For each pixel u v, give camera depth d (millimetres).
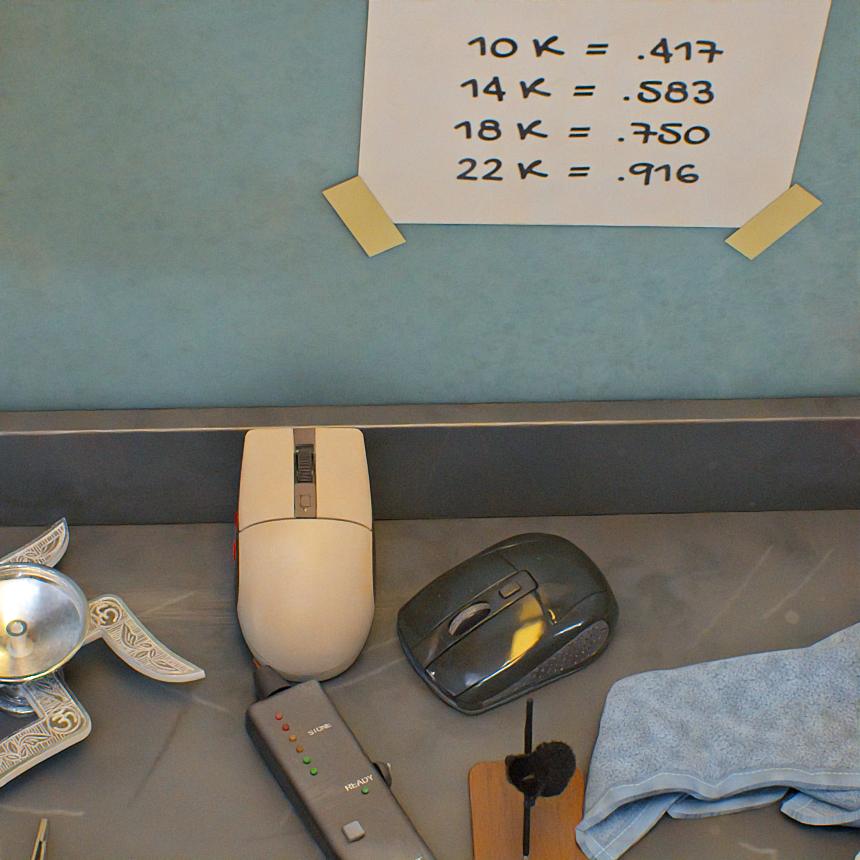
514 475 1149
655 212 1048
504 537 1164
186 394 1117
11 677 1026
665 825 1048
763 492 1171
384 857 1007
